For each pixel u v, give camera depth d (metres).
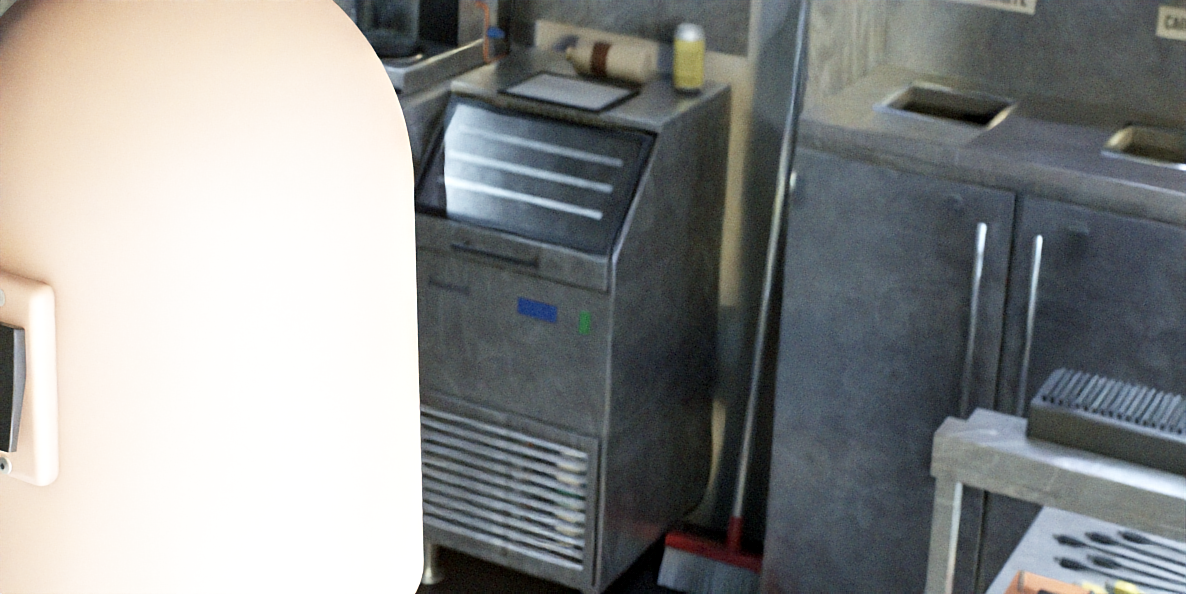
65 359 0.493
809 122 3.901
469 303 4.229
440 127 4.315
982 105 4.112
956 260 3.834
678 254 4.329
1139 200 3.637
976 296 3.782
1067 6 4.110
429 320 4.286
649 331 4.255
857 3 4.114
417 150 4.297
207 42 0.495
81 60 0.492
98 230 0.484
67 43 0.496
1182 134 3.938
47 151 0.487
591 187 4.131
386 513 0.539
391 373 0.533
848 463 4.036
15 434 0.489
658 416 4.375
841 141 3.880
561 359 4.154
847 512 4.062
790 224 3.978
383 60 4.337
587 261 4.066
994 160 3.746
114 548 0.502
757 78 4.478
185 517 0.501
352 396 0.519
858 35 4.151
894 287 3.905
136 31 0.494
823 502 4.082
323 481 0.516
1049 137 3.875
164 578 0.504
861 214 3.903
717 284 4.560
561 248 4.091
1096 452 2.138
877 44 4.271
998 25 4.186
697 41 4.326
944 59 4.256
